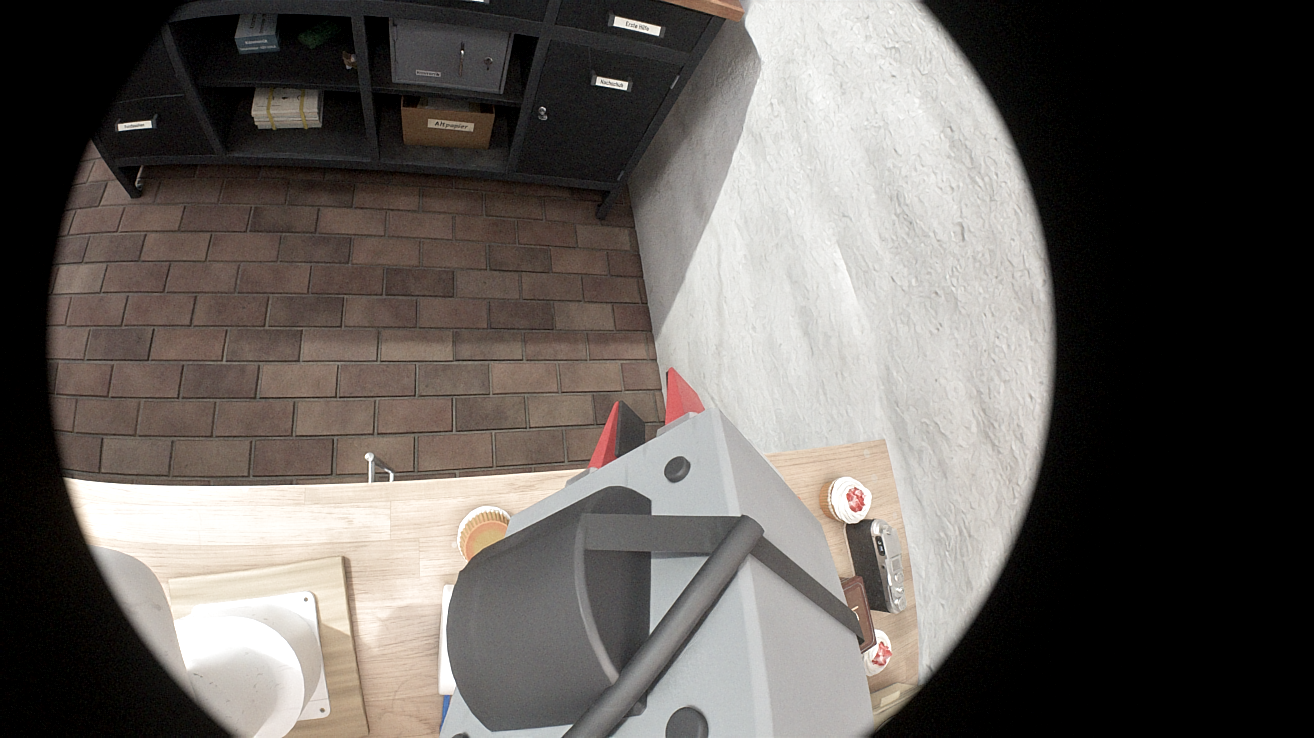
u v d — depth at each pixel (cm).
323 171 160.3
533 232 173.9
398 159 144.0
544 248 172.7
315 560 43.8
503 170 152.9
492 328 156.3
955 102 55.8
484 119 140.5
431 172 149.3
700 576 6.4
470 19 98.9
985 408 56.9
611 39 107.0
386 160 142.8
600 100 126.2
